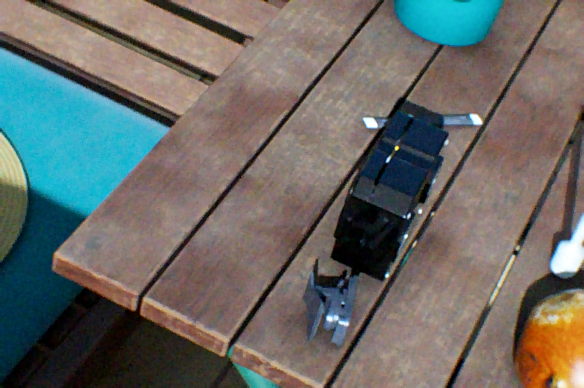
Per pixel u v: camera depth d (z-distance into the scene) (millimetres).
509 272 1035
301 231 1021
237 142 1083
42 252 1469
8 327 1388
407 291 997
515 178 1122
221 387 1836
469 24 1228
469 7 1212
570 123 1196
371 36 1234
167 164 1046
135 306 949
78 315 1479
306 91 1157
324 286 983
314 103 1142
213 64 1775
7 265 1444
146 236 983
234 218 1017
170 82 1768
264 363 922
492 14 1235
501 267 1037
